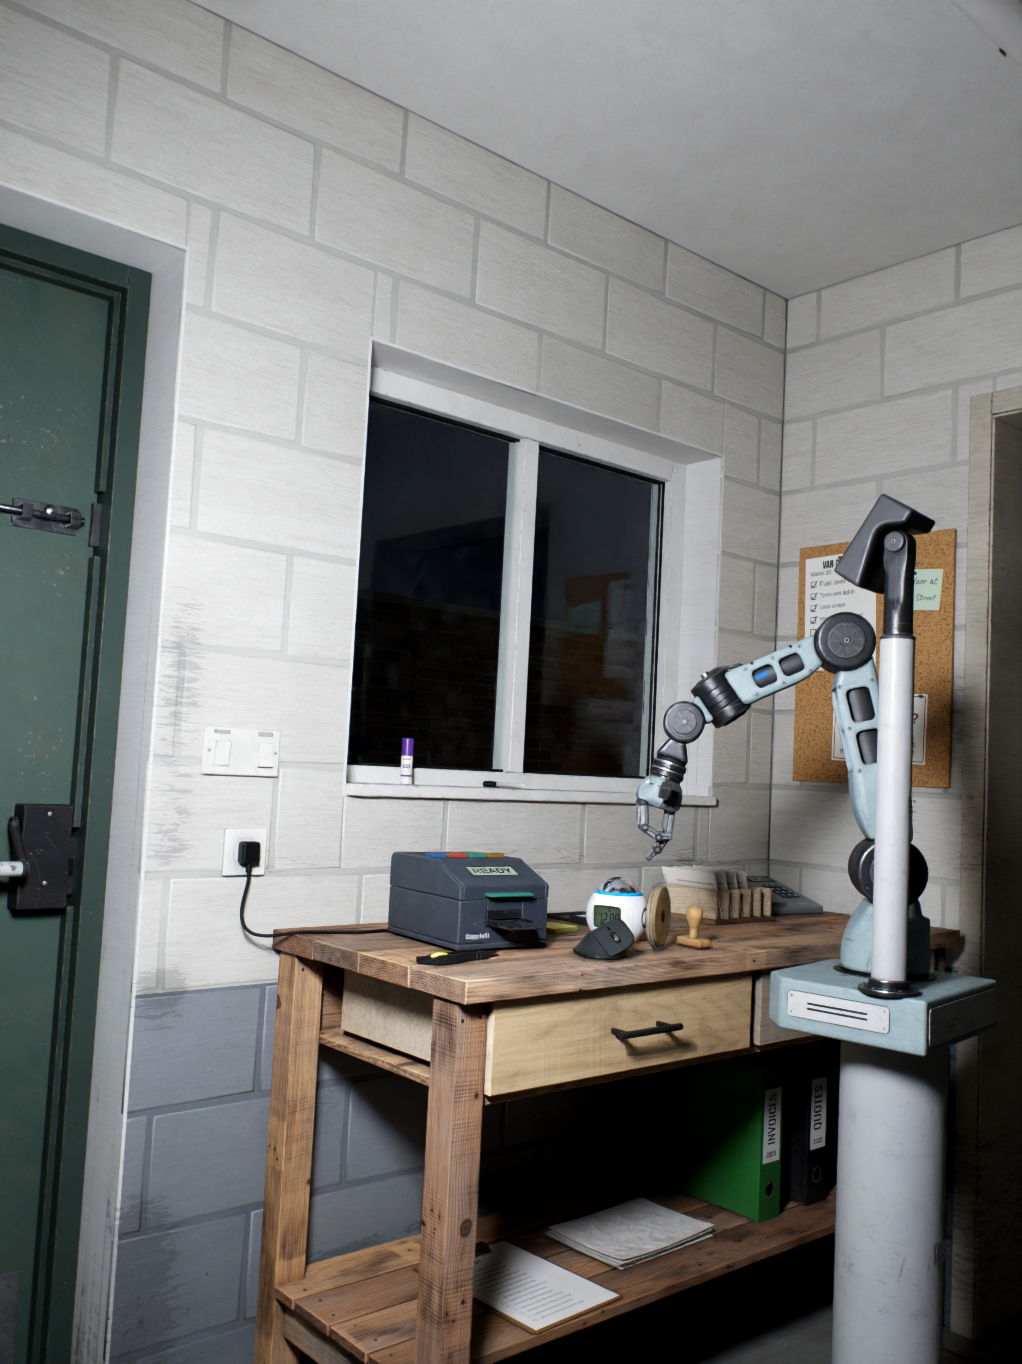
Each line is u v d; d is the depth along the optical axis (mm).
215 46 2117
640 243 2852
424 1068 1920
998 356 2760
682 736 1999
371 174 2334
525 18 2088
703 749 3009
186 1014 2037
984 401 2767
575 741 7809
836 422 3088
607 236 2776
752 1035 2205
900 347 2960
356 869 2275
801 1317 2666
